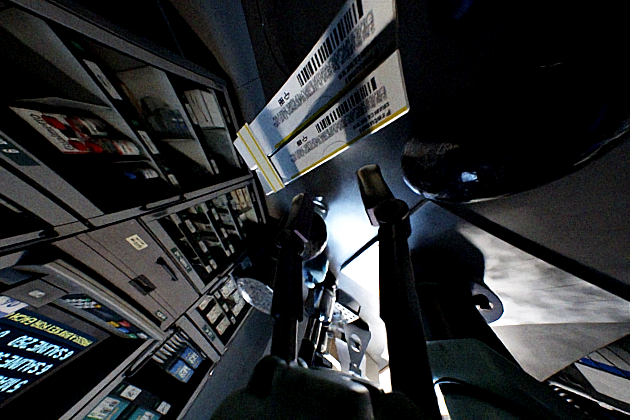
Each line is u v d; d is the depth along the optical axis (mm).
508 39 191
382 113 70
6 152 500
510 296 311
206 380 1126
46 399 708
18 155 509
